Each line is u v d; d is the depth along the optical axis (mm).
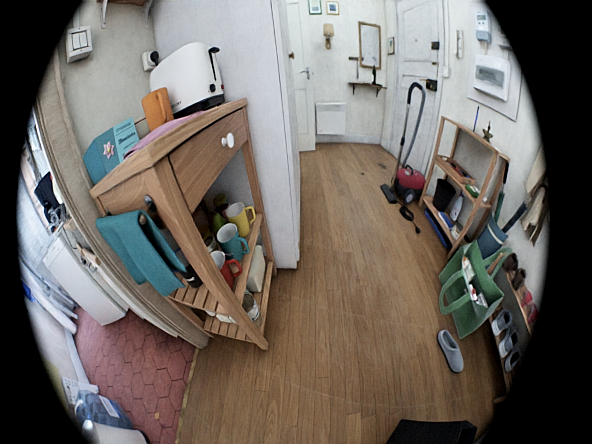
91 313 524
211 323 660
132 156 136
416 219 1093
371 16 1215
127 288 320
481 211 534
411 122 1406
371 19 1245
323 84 2022
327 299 825
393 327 621
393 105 1722
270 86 449
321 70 1899
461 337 379
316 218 1290
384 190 1391
